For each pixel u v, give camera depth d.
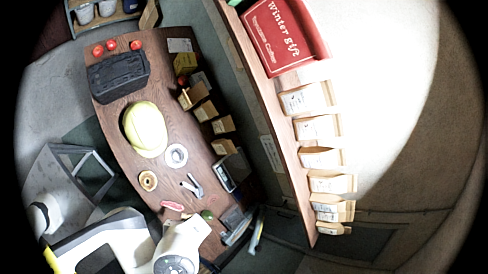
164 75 0.636
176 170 0.670
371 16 0.235
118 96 0.428
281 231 1.508
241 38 0.307
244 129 0.935
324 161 0.404
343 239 0.875
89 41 0.582
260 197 1.125
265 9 0.254
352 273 0.836
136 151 0.525
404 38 0.193
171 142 0.664
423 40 0.138
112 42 0.355
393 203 0.454
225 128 0.771
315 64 0.473
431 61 0.149
